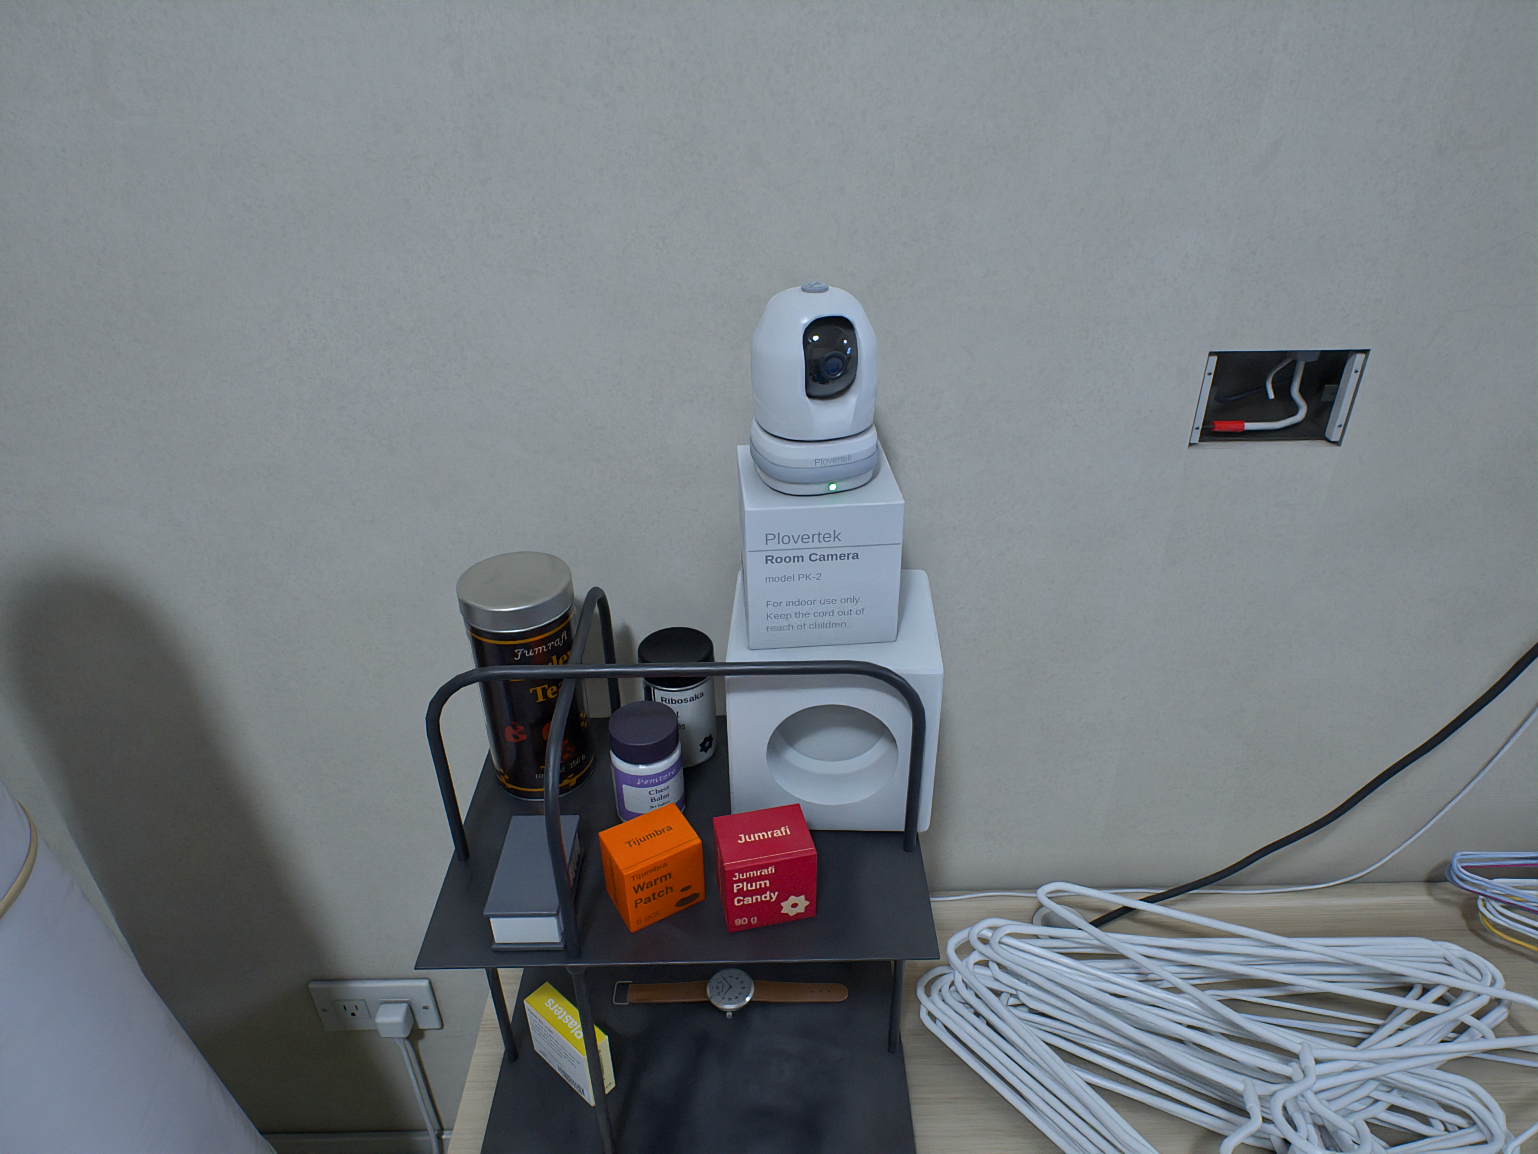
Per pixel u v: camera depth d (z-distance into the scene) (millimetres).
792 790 677
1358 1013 839
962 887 954
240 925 965
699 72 588
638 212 629
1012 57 587
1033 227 637
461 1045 1068
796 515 587
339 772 866
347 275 646
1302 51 588
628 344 673
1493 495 743
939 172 619
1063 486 733
